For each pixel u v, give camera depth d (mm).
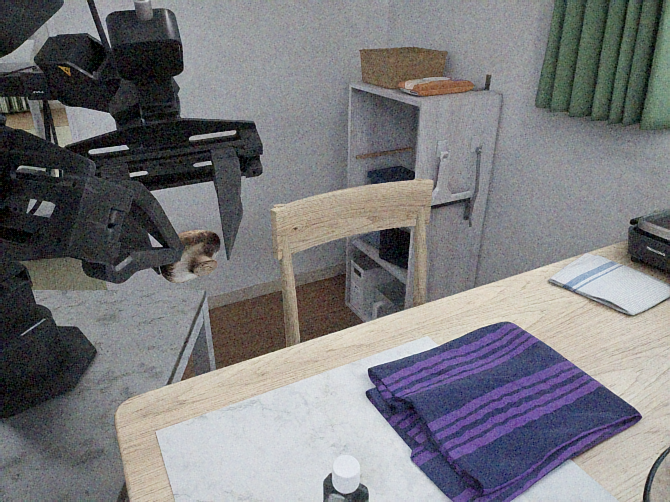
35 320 767
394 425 594
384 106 1796
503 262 1664
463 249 1698
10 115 5377
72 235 208
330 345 733
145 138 401
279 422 600
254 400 633
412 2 1791
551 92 1304
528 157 1483
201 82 1707
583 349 726
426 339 745
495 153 1594
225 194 381
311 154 2014
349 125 1766
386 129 1839
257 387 655
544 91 1300
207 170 427
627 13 1055
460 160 1530
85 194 211
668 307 823
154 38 342
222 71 1724
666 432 588
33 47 2731
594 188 1315
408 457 555
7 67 2076
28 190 228
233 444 571
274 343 1871
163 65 372
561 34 1236
